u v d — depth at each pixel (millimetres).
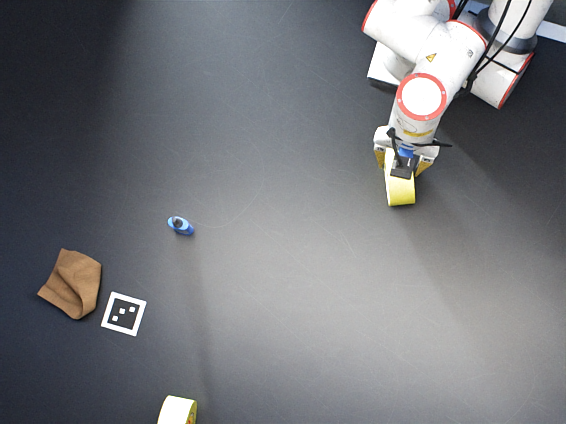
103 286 2406
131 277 2408
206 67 2440
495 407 2392
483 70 2220
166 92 2436
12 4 2448
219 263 2411
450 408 2391
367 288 2408
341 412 2390
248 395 2391
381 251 2414
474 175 2426
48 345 2397
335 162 2427
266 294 2406
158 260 2410
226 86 2437
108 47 2442
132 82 2437
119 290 2406
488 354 2400
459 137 2432
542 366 2398
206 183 2423
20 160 2424
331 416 2389
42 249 2411
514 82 2234
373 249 2414
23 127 2429
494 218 2420
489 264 2413
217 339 2399
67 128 2429
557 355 2400
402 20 2021
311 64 2442
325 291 2407
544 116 2436
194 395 2391
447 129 2433
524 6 2141
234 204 2420
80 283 2374
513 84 2241
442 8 2221
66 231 2414
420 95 1990
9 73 2437
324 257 2413
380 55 2430
